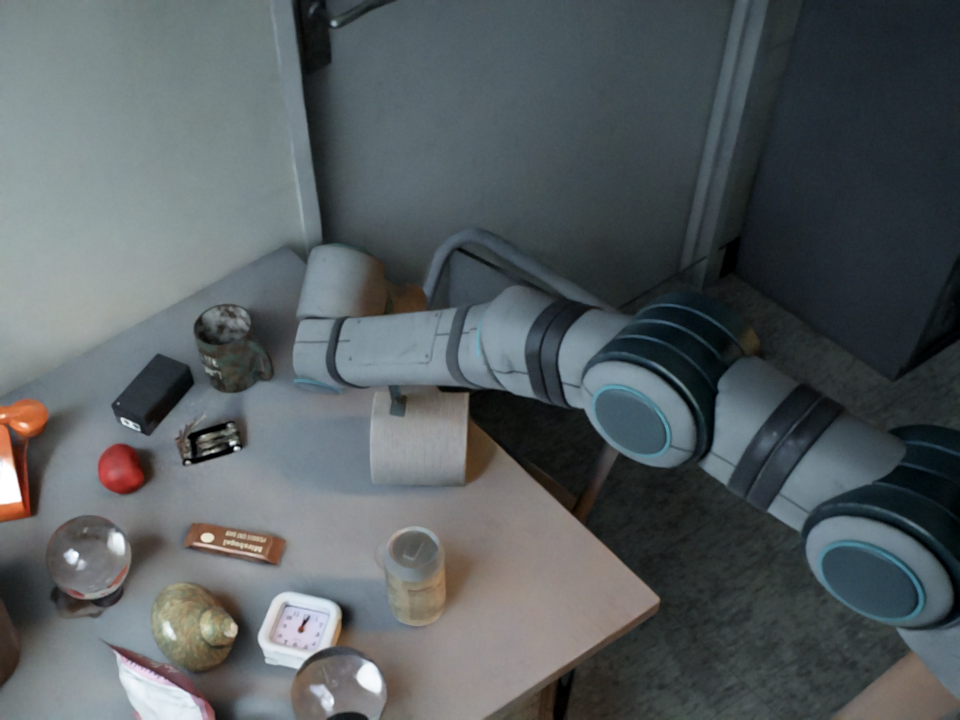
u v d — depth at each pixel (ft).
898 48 6.090
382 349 3.291
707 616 6.582
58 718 4.108
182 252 5.288
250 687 4.056
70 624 4.346
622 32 6.154
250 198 5.287
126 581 4.424
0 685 4.232
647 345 2.451
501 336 2.804
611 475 7.285
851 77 6.440
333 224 5.966
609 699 6.375
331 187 5.777
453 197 6.328
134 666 3.625
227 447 4.753
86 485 4.754
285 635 4.078
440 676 3.960
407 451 4.208
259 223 5.424
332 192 5.804
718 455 2.475
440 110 5.820
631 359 2.458
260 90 4.901
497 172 6.384
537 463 7.437
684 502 7.073
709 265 7.939
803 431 2.330
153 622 4.036
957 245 6.402
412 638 4.068
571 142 6.553
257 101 4.932
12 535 4.657
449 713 3.872
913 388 7.308
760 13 6.403
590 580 4.092
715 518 6.968
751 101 6.873
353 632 4.122
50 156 4.569
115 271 5.151
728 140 7.120
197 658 3.995
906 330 7.036
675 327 2.465
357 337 3.415
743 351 2.460
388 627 4.111
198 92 4.739
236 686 4.068
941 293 6.681
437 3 5.338
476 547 4.255
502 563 4.195
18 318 5.037
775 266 7.742
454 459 4.184
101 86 4.479
